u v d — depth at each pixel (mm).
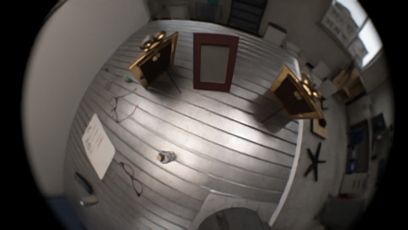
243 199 282
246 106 403
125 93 419
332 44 784
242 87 440
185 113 389
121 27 489
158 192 284
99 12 236
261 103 409
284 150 340
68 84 264
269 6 1026
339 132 1034
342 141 960
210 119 383
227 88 407
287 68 219
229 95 418
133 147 337
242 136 362
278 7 956
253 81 447
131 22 544
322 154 932
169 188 293
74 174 224
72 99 324
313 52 1241
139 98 409
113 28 429
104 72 481
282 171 311
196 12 1518
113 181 275
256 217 214
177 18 1600
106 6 250
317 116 200
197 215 250
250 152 342
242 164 328
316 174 790
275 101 418
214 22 1784
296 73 489
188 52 506
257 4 990
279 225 620
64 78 218
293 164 320
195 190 295
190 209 269
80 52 275
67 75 237
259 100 414
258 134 365
